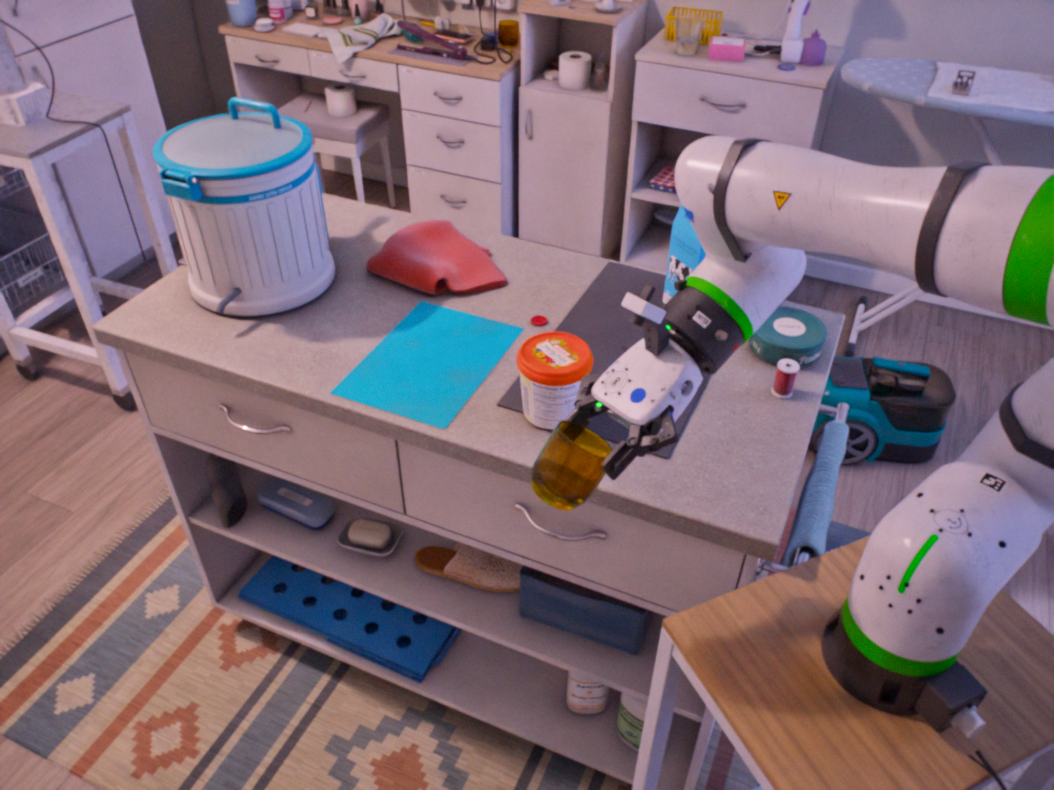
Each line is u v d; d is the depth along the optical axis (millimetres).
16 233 3169
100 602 2154
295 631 1966
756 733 988
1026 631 1100
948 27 2724
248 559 2096
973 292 723
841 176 808
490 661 1912
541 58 3145
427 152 3276
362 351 1461
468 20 3375
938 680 966
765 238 881
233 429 1549
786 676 1045
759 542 1151
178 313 1542
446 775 1823
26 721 1906
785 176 839
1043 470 935
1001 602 1135
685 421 1326
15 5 2577
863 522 2400
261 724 1908
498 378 1408
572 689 1765
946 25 2723
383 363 1434
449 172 3289
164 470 1743
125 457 2564
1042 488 950
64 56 2795
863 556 977
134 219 3244
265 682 1988
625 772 1720
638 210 3293
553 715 1813
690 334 971
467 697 1843
